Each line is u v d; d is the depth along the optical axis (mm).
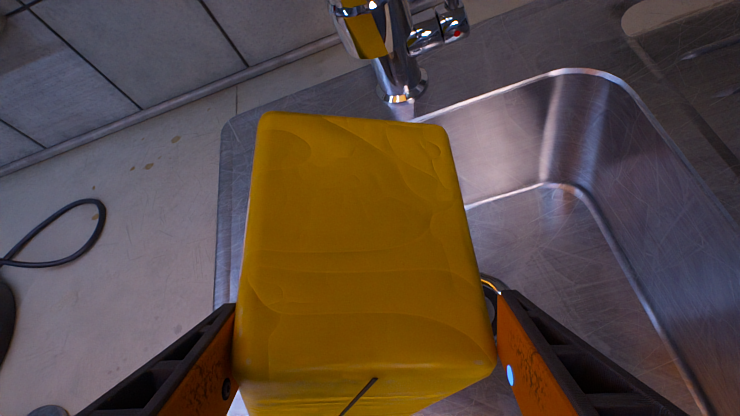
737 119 302
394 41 135
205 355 90
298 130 139
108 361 366
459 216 131
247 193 410
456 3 344
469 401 405
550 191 485
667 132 307
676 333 365
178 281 386
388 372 102
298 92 459
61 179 527
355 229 121
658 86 327
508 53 393
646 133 328
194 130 491
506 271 455
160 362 87
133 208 456
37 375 383
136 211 452
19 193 541
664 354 375
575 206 467
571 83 372
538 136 429
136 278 404
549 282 436
